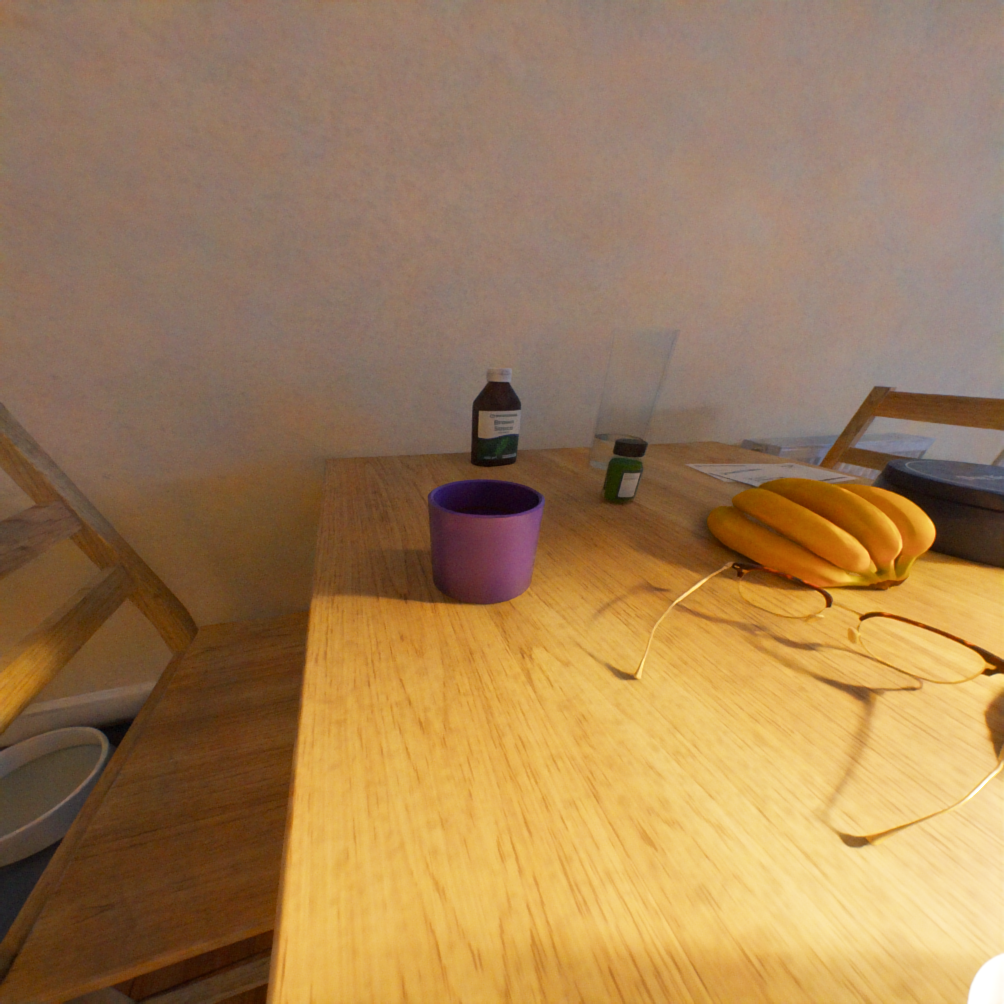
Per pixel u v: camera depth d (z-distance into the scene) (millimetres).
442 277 593
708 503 502
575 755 176
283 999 107
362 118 474
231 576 756
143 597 520
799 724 195
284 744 430
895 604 299
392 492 501
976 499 356
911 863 142
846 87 625
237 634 592
